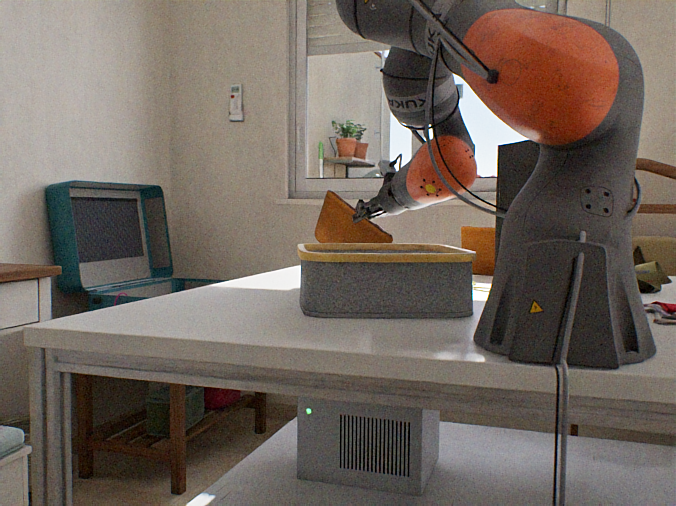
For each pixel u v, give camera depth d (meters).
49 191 2.214
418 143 2.603
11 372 2.120
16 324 1.571
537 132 0.845
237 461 2.365
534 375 0.799
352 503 1.520
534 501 1.539
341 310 1.133
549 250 0.792
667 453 1.852
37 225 2.206
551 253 0.791
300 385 0.910
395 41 1.088
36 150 2.192
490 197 2.523
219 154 2.853
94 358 1.009
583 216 0.833
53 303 2.287
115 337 0.983
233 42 2.799
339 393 0.889
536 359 0.804
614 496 1.570
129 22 2.634
